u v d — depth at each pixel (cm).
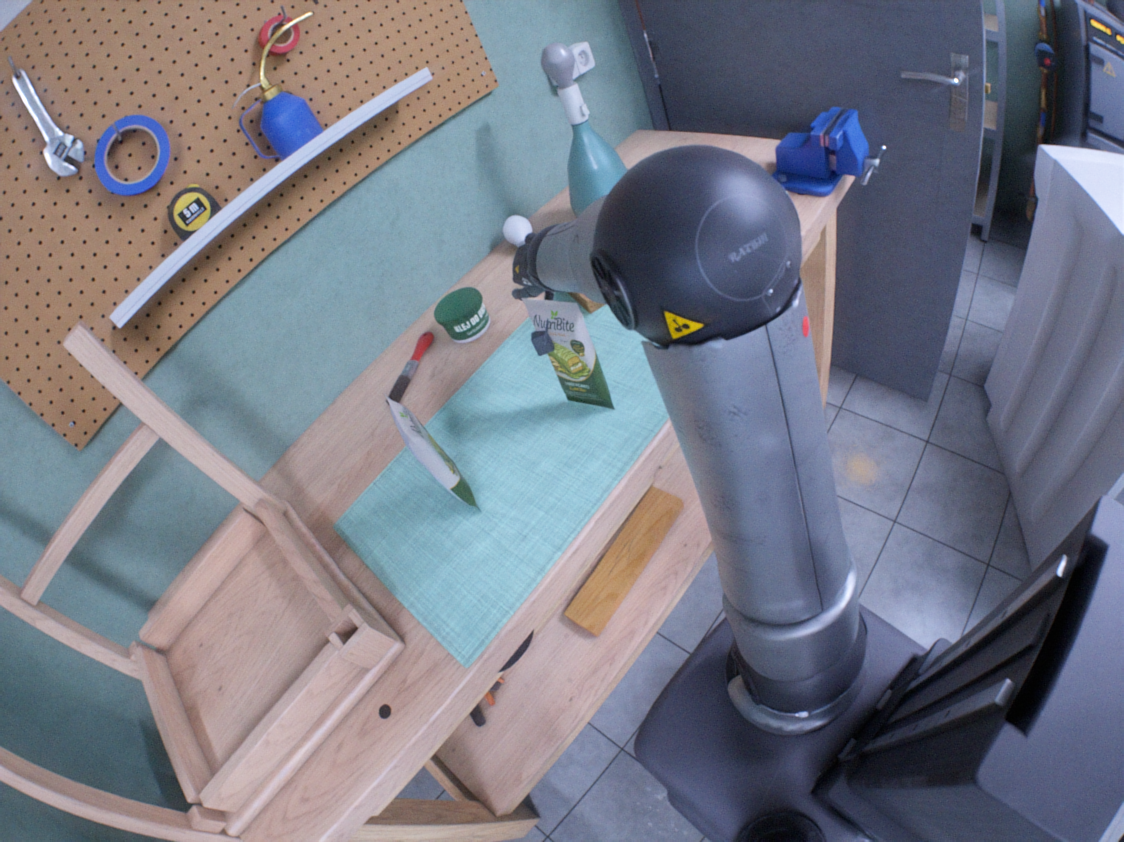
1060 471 90.2
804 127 109.9
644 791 108.1
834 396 158.6
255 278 77.1
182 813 43.4
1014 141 155.0
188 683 62.5
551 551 61.5
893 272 121.9
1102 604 12.5
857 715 42.5
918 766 18.5
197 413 77.0
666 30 113.0
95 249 54.6
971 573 110.3
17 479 54.6
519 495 68.1
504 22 89.9
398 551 68.7
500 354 87.1
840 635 32.5
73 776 58.3
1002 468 122.4
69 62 39.6
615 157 92.8
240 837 47.3
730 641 52.1
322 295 87.2
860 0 75.5
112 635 73.0
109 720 74.0
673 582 115.8
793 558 28.7
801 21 88.7
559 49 77.1
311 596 65.9
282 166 63.3
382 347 100.4
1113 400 67.1
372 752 51.7
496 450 74.2
